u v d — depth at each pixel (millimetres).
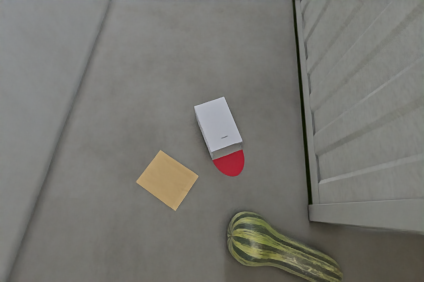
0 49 607
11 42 637
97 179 808
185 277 689
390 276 685
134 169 821
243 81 966
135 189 793
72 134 877
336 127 636
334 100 674
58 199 782
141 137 870
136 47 1045
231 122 816
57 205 774
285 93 941
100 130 883
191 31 1080
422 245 717
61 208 770
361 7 579
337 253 710
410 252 710
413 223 368
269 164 824
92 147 855
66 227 747
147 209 767
